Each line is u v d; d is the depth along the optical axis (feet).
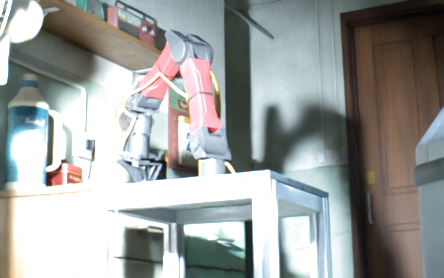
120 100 9.812
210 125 6.546
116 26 9.287
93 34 8.840
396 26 15.125
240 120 15.671
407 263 13.740
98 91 9.434
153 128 10.375
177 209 7.000
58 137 7.932
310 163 14.782
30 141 7.553
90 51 9.375
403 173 14.259
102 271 5.877
